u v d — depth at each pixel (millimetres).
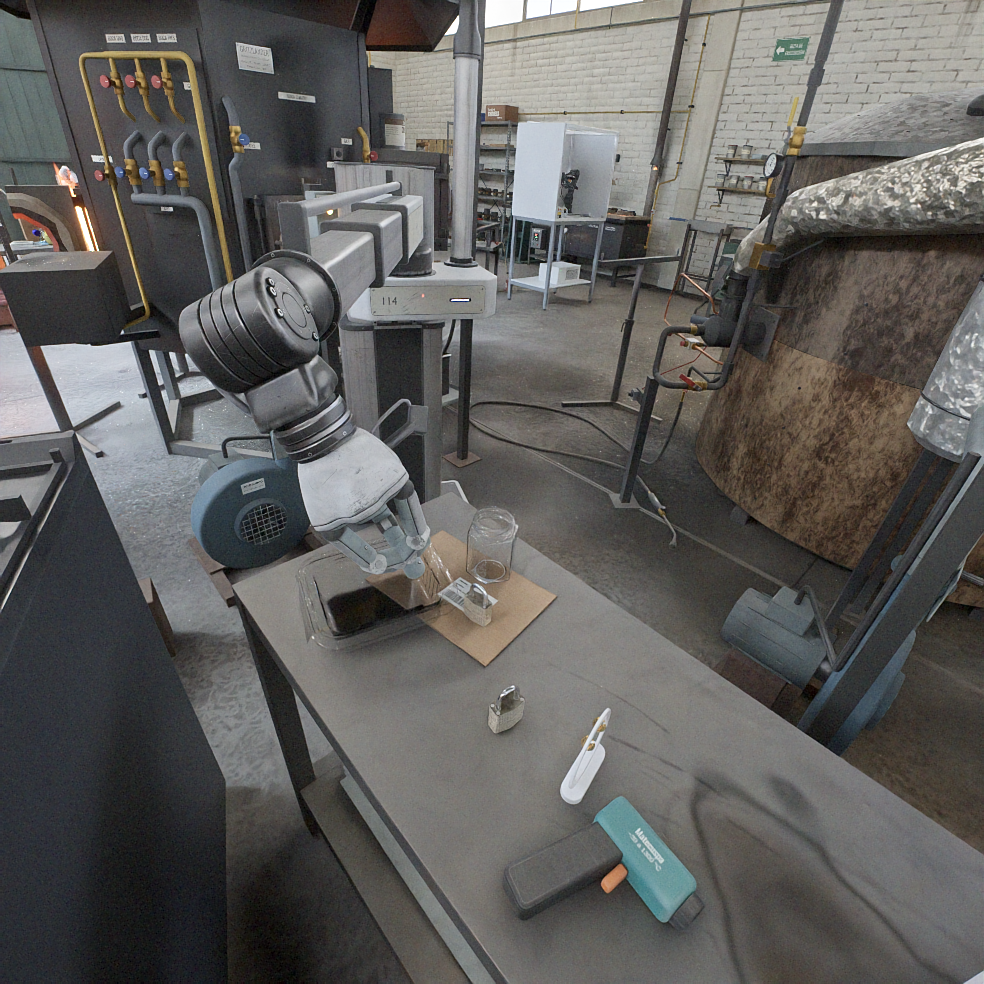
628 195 7025
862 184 1372
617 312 5603
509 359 4000
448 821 493
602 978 398
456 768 538
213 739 1293
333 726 569
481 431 2885
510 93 7844
